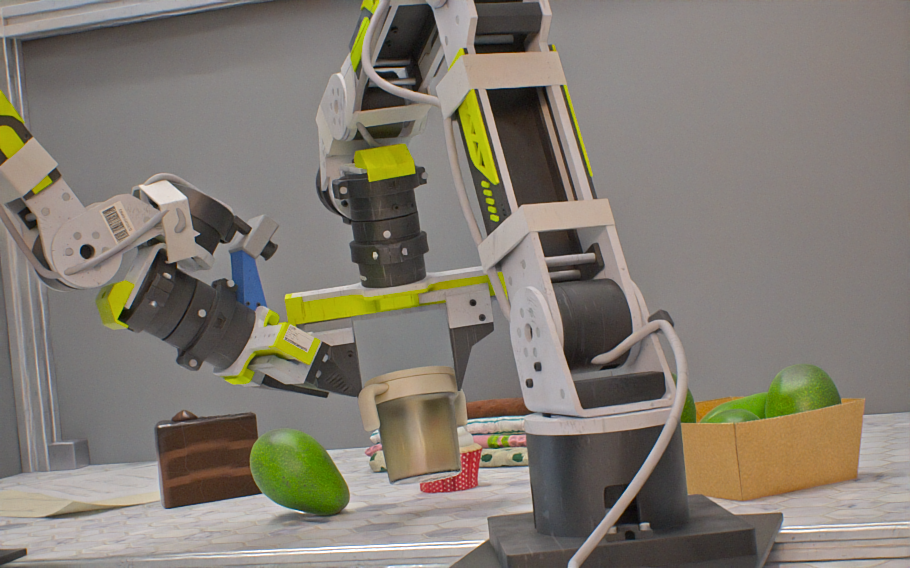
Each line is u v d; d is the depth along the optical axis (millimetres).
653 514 858
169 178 1188
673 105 1725
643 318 901
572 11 1756
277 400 1886
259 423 1894
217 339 1178
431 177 1814
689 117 1721
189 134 1907
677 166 1727
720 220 1715
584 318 888
